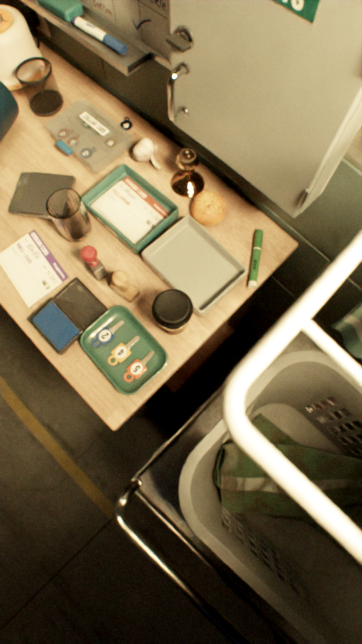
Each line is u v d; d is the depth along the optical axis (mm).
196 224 696
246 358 253
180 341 669
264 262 711
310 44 325
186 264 701
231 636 612
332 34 303
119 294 679
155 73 653
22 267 698
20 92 818
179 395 1513
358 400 604
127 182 741
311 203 616
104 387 645
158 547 1359
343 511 731
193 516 534
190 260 703
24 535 1356
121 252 711
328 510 225
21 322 672
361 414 626
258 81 406
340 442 759
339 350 255
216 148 570
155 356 657
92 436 1464
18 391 1502
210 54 426
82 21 600
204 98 498
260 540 737
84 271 700
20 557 1334
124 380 645
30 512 1380
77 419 1479
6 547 1342
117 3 556
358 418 642
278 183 523
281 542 732
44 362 1536
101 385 646
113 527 1375
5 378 1514
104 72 779
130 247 692
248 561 540
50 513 1382
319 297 262
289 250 719
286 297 952
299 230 700
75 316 674
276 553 692
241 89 435
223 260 704
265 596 505
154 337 670
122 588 1316
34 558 1335
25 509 1382
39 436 1457
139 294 690
